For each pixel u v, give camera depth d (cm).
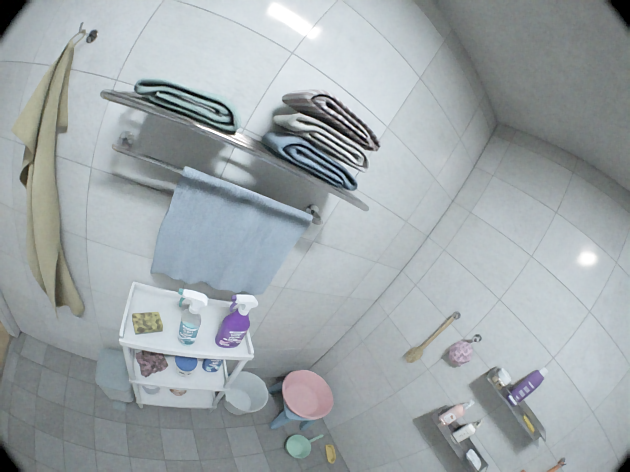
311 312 108.4
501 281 74.5
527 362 52.6
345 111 40.3
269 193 64.3
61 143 25.8
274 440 96.9
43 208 23.8
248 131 51.5
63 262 38.1
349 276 103.1
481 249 86.3
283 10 33.6
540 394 40.9
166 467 47.7
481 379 66.4
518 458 30.8
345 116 39.8
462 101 69.2
